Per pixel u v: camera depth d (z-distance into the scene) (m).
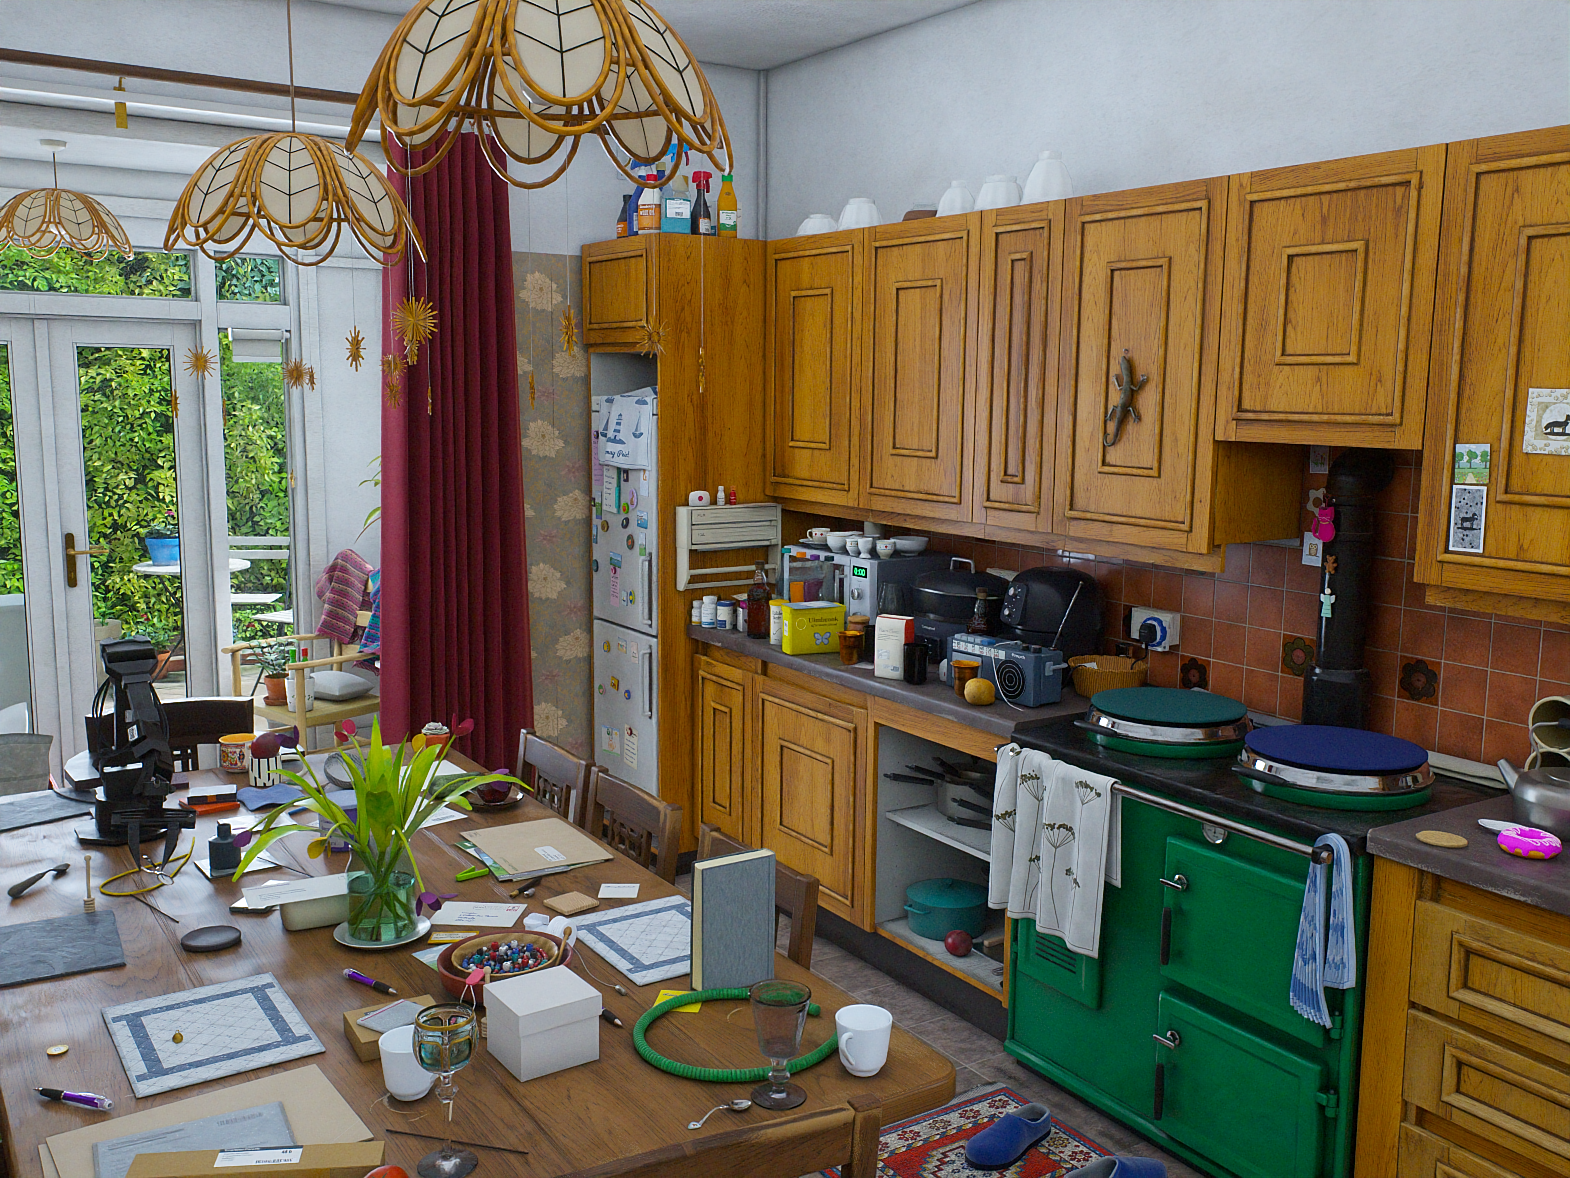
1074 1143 3.346
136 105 4.457
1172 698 3.561
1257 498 3.523
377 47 4.752
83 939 2.579
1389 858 2.735
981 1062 3.745
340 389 6.179
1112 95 4.067
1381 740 3.165
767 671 4.705
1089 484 3.762
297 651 6.288
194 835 3.176
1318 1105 2.885
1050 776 3.362
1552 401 2.731
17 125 4.457
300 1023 2.253
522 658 5.136
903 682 4.069
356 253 6.145
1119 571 4.156
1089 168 4.159
